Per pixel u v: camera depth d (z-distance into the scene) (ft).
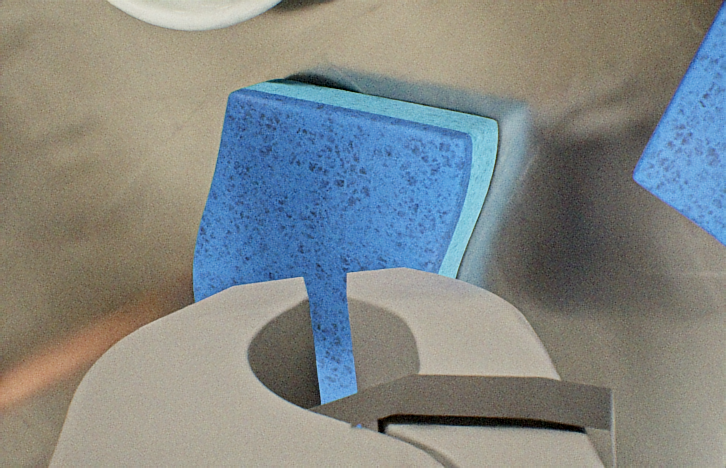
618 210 0.843
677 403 0.866
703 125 0.711
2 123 1.108
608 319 0.872
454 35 0.863
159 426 0.434
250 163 0.879
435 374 0.442
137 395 0.462
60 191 1.098
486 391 0.422
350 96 0.887
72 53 1.042
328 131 0.838
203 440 0.419
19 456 1.240
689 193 0.728
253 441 0.414
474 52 0.860
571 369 0.899
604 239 0.855
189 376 0.475
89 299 1.122
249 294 0.627
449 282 0.595
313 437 0.413
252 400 0.447
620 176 0.835
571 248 0.870
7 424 1.234
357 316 0.586
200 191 1.019
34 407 1.206
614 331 0.873
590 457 0.379
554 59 0.833
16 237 1.144
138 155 1.041
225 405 0.445
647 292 0.851
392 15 0.882
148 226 1.060
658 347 0.860
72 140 1.072
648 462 0.891
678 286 0.839
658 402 0.873
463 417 0.416
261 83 0.907
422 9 0.869
